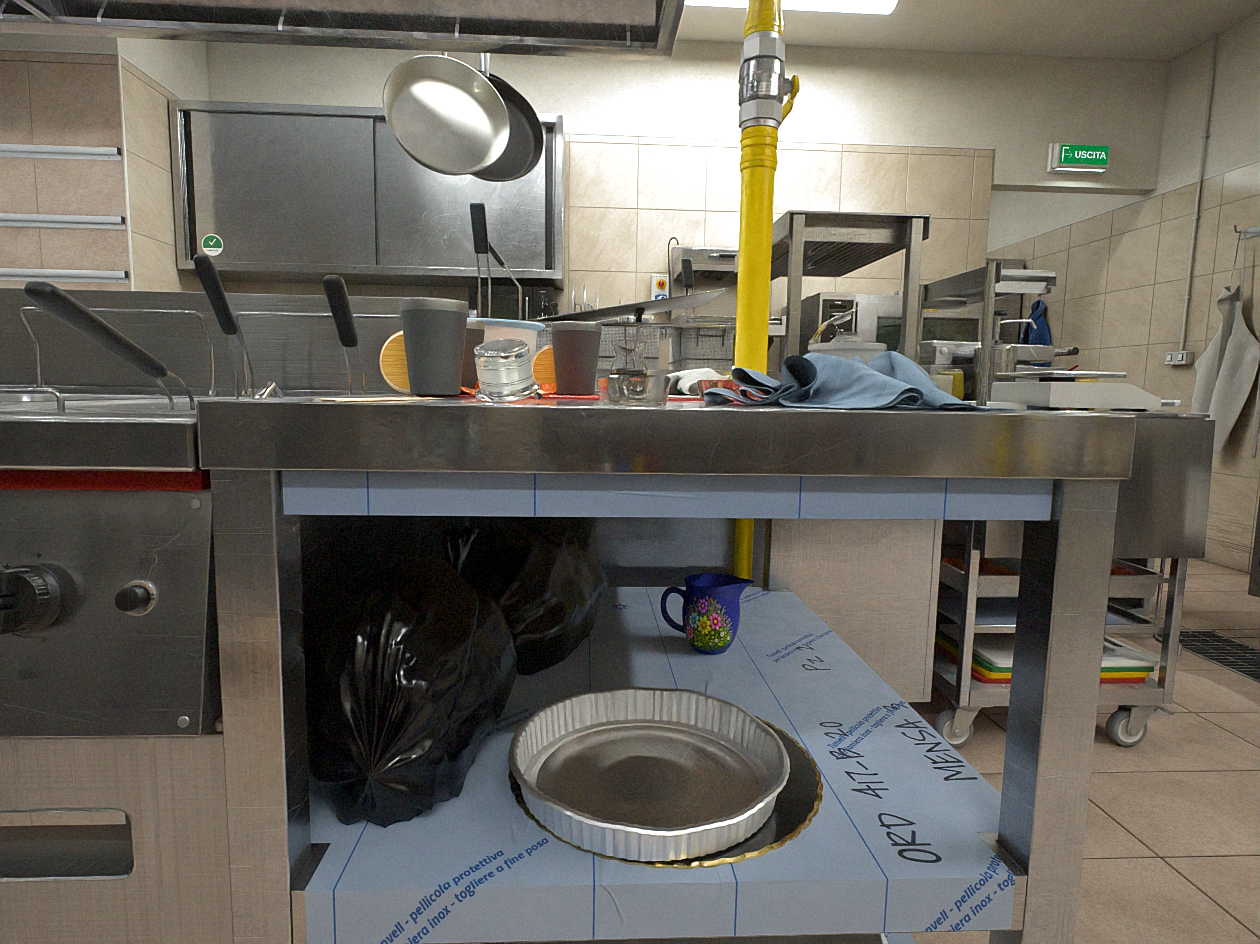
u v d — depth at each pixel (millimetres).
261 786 605
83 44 3217
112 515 593
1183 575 1758
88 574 588
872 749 879
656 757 841
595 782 788
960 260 4327
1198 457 1681
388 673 696
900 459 597
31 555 587
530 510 599
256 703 597
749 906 641
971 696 1765
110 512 593
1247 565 3716
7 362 1547
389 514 594
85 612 586
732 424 586
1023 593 665
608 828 645
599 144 4140
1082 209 4993
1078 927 1215
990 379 1990
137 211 3368
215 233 3694
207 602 593
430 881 632
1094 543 619
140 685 584
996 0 3635
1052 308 5290
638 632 1286
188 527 596
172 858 637
